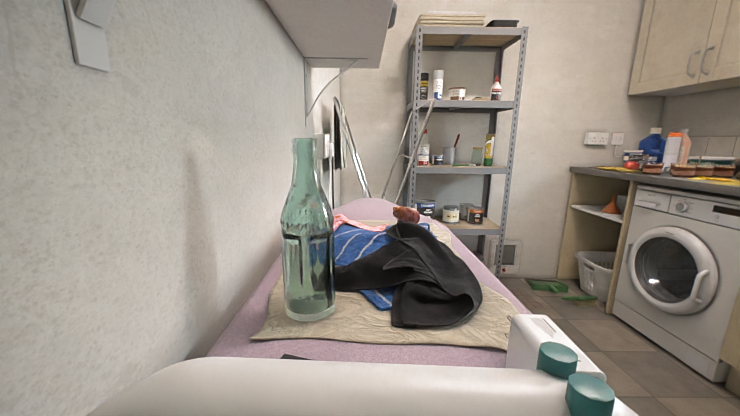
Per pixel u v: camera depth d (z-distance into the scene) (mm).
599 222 2458
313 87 1067
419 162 2100
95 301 201
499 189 2419
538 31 2178
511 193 2426
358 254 498
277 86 620
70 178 182
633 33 2184
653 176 1710
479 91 2262
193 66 313
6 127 149
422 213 2191
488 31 1849
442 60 2215
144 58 243
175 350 288
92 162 197
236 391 94
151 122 252
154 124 255
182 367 102
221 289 381
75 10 181
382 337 322
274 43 596
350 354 298
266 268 561
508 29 1847
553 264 2556
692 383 1452
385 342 314
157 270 261
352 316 361
